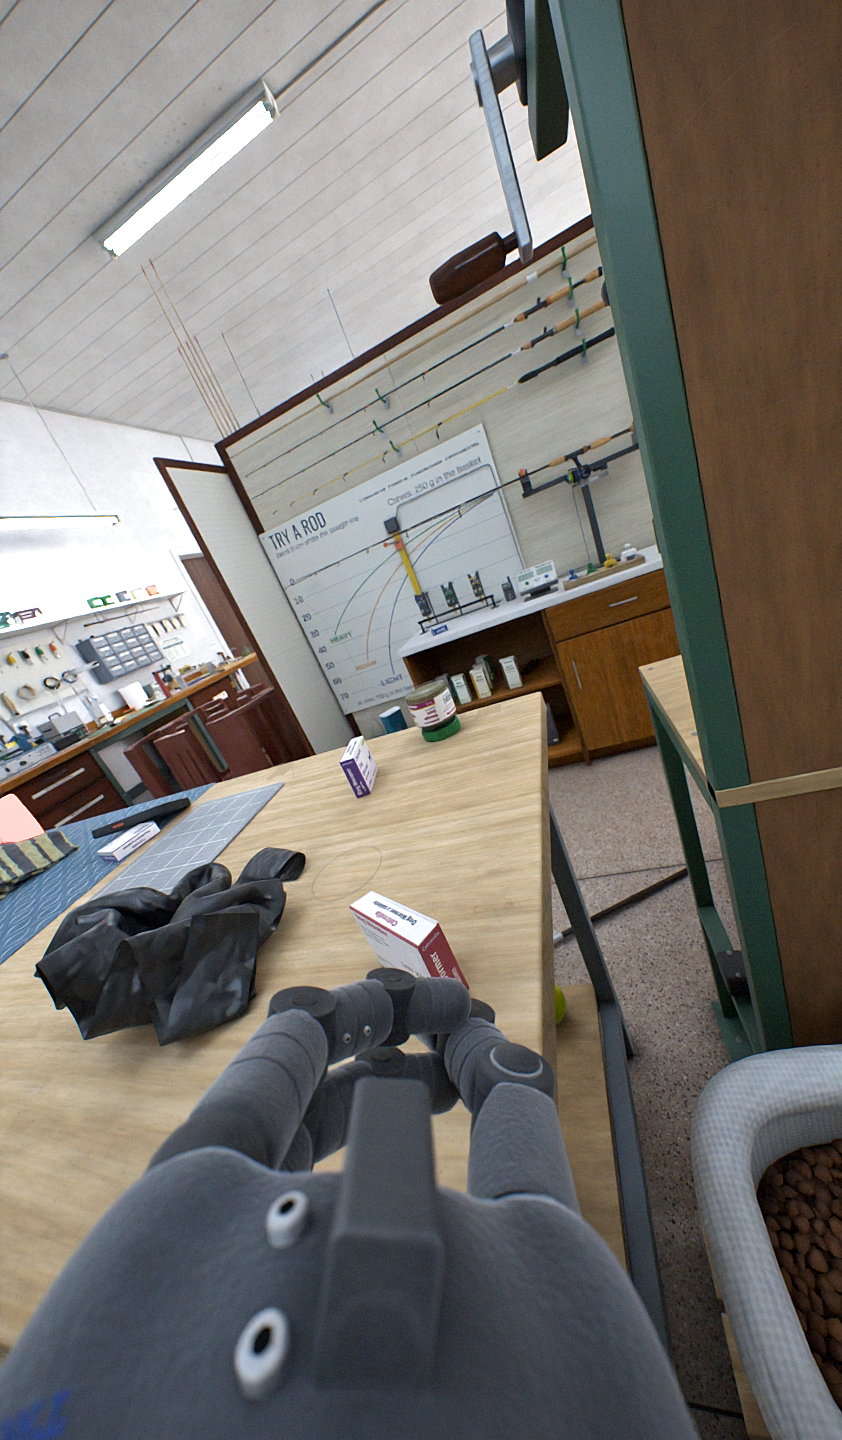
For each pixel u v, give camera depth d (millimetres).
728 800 426
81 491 3952
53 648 3359
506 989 302
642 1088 949
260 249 3141
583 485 1969
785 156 260
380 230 3424
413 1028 181
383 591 2425
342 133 2582
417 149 2879
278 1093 114
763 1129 412
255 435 2249
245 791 878
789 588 348
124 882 700
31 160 2108
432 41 2309
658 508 345
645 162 272
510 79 387
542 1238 83
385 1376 55
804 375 297
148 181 2410
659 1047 1003
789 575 344
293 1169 131
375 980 182
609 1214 661
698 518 340
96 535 3975
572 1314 72
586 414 1944
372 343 5013
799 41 243
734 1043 948
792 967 492
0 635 2978
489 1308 67
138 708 3747
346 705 2763
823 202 265
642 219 282
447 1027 185
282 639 2422
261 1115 106
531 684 2079
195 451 5458
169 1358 60
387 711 2477
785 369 297
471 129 2897
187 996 365
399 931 299
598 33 255
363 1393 54
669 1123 883
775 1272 328
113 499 4229
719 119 260
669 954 1182
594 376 1886
